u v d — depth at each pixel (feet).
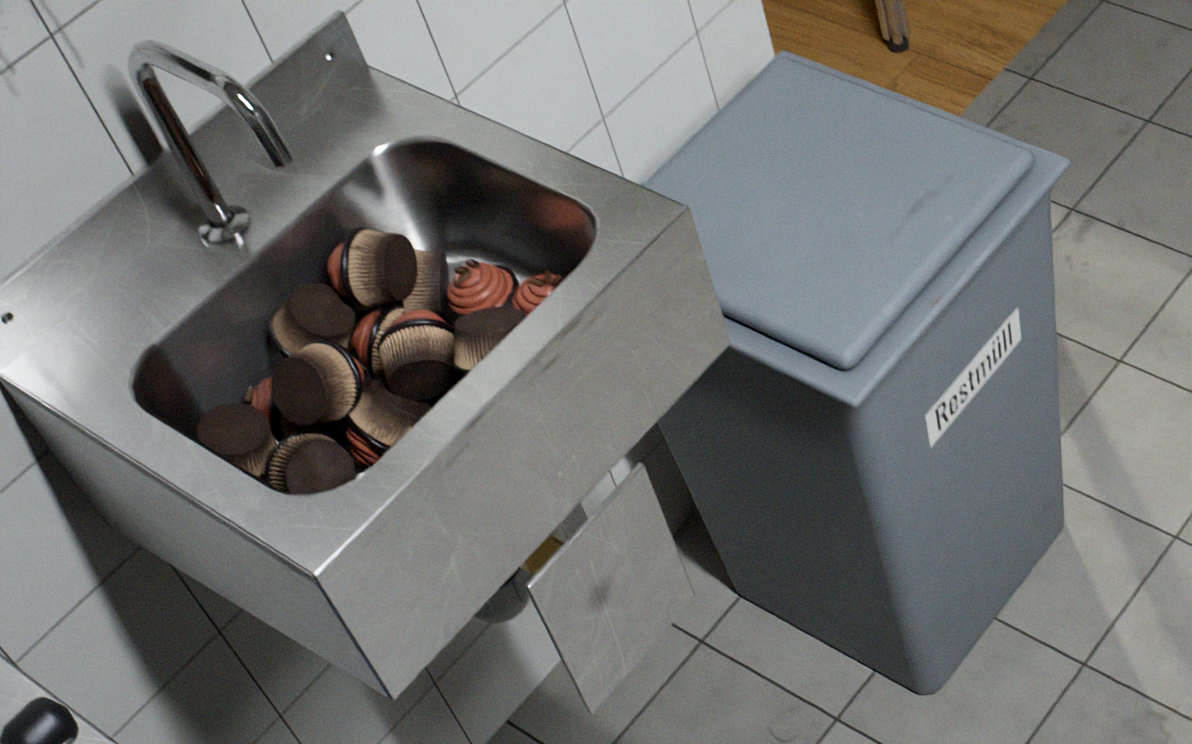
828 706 7.182
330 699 6.426
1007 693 7.130
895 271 5.880
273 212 5.151
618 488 5.105
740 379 6.079
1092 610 7.327
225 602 5.866
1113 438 7.862
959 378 6.239
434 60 5.779
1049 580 7.440
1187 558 7.433
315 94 5.404
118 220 5.007
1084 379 8.087
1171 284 8.385
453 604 4.756
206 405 5.083
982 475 6.704
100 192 4.969
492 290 5.217
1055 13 9.694
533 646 7.275
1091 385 8.061
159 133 5.055
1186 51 9.387
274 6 5.216
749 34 7.016
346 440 5.157
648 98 6.674
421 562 4.598
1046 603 7.372
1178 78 9.264
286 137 5.354
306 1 5.301
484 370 4.675
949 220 5.998
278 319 5.091
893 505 6.211
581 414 4.909
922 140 6.256
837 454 6.050
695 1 6.694
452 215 5.487
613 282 4.823
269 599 4.749
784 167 6.248
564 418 4.857
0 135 4.670
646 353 5.045
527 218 5.274
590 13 6.274
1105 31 9.557
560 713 7.297
